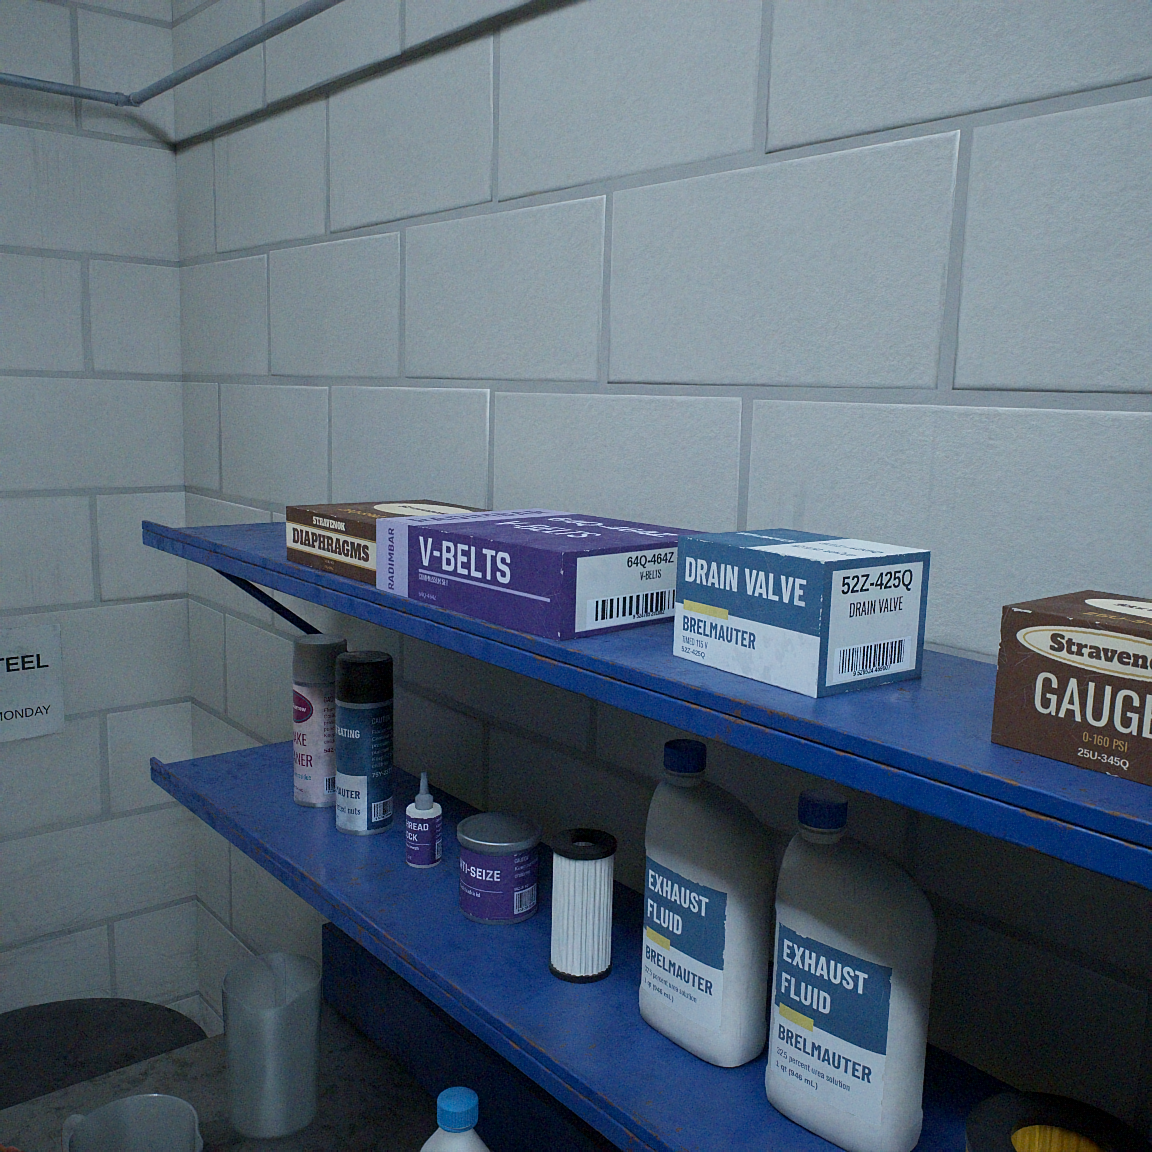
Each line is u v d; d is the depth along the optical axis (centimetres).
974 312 85.7
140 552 209.0
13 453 193.0
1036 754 62.8
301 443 174.0
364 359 157.1
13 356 191.0
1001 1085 86.1
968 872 90.1
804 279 97.8
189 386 206.6
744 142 101.9
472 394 137.6
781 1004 80.7
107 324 199.8
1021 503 84.2
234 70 181.3
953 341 87.5
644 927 92.4
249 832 127.7
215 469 200.3
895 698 73.9
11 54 184.6
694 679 77.4
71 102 191.3
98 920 213.8
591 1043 90.2
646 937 92.1
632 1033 91.7
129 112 197.3
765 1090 84.7
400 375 150.4
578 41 117.8
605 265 117.6
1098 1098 83.3
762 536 83.7
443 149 138.1
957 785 57.1
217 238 191.6
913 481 91.1
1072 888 83.5
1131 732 58.6
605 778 124.0
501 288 131.4
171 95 201.3
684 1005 88.8
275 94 171.0
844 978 76.5
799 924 78.6
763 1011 88.2
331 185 160.1
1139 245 76.1
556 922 100.0
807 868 78.3
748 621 77.7
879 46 90.2
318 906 115.3
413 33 141.2
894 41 89.2
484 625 88.3
